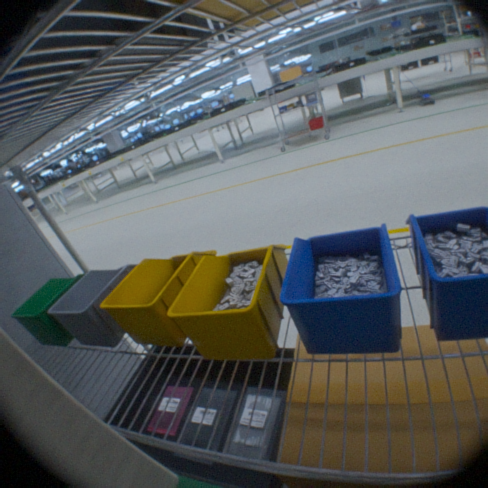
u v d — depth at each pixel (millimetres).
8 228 793
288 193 2641
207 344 437
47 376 119
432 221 482
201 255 606
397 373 549
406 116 3584
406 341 602
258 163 4091
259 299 399
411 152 2461
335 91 9402
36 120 360
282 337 1207
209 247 2236
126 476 141
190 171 5523
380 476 246
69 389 882
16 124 303
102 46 216
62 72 229
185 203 3618
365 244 530
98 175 15942
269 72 12733
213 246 2226
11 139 385
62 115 424
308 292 472
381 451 437
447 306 309
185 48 336
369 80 9187
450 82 4723
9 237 793
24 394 106
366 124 3901
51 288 753
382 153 2688
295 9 9615
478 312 301
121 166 14667
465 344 538
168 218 3314
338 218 1912
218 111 4583
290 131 5453
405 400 495
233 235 2271
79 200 8602
